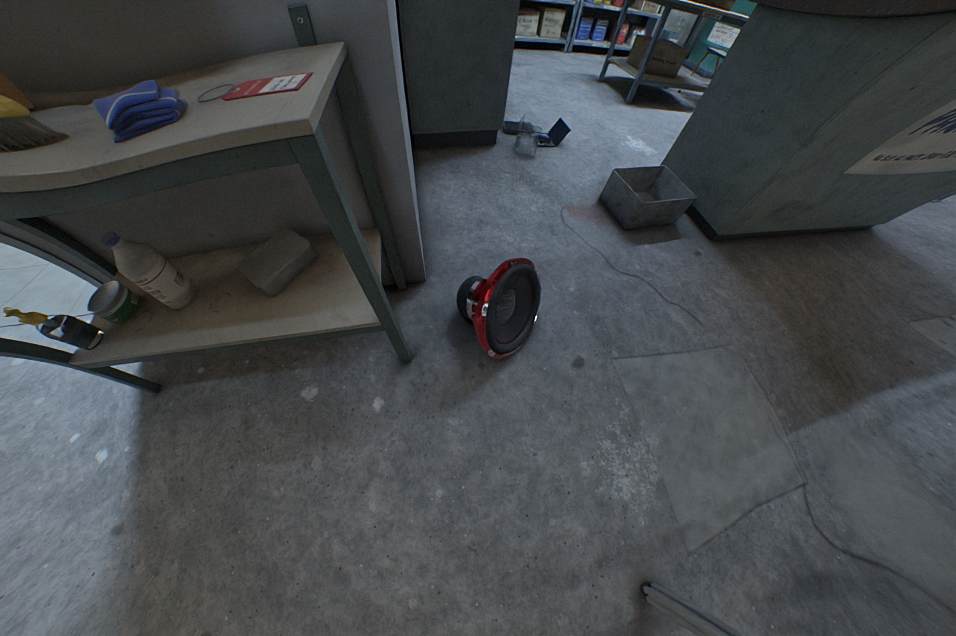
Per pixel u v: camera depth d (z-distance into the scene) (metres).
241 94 0.272
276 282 0.615
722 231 1.153
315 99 0.259
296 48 0.383
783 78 0.768
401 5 0.957
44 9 0.276
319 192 0.307
